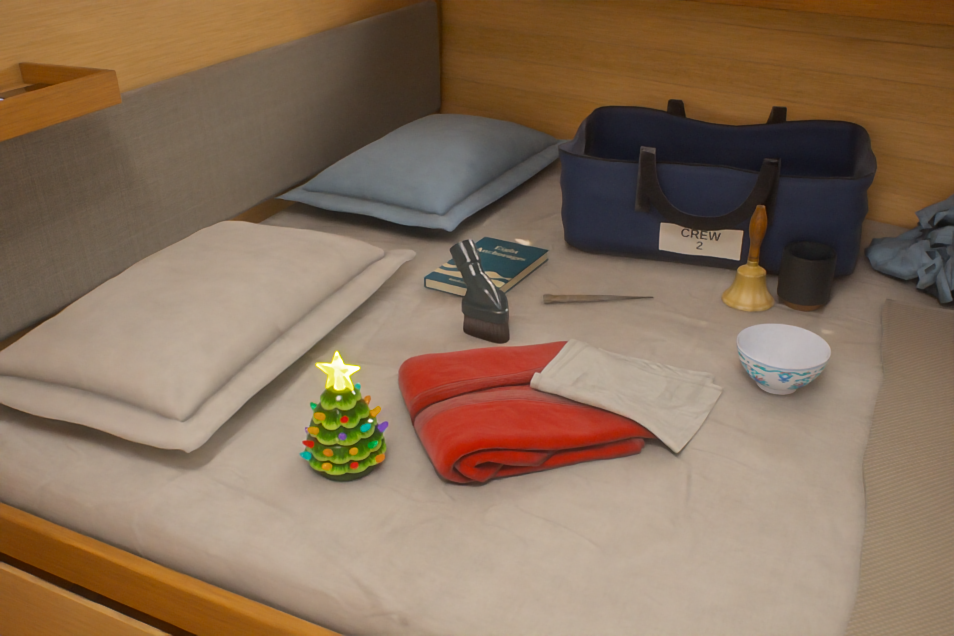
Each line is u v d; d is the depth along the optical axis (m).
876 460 1.014
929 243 1.443
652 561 0.890
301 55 1.762
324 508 0.974
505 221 1.720
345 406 0.982
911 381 1.163
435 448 1.000
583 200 1.505
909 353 1.227
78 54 1.325
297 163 1.818
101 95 1.157
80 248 1.348
